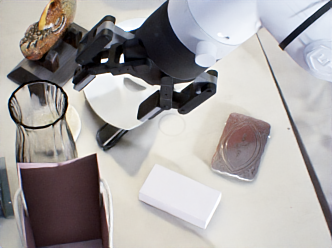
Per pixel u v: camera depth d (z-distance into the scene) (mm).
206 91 859
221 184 1120
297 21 702
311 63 722
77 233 1043
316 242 1078
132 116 1141
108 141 1135
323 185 1173
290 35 709
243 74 1223
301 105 1247
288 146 1157
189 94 900
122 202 1099
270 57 1295
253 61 1237
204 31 749
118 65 835
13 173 1117
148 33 794
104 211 880
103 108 1146
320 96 1258
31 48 1130
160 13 784
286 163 1142
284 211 1101
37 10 1276
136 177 1121
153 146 1149
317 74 732
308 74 1280
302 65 737
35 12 1274
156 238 1073
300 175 1133
